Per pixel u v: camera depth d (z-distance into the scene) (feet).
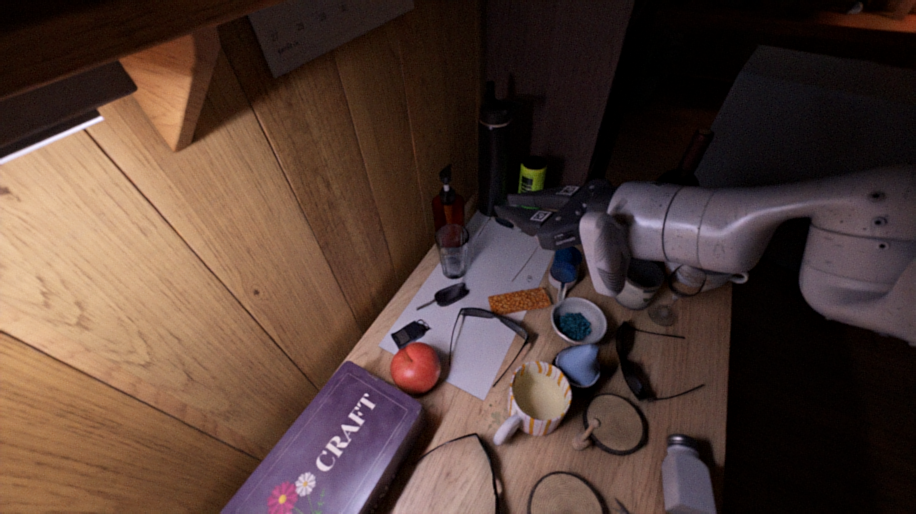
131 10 0.495
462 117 2.710
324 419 1.680
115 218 1.012
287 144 1.429
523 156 3.056
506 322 2.218
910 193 0.640
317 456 1.576
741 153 5.013
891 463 3.741
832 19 7.457
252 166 1.328
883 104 3.854
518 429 1.860
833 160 4.433
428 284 2.510
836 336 4.709
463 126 2.775
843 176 0.738
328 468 1.543
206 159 1.176
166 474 1.439
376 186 2.041
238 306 1.478
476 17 2.406
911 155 3.986
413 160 2.297
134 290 1.116
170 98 0.857
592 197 1.183
